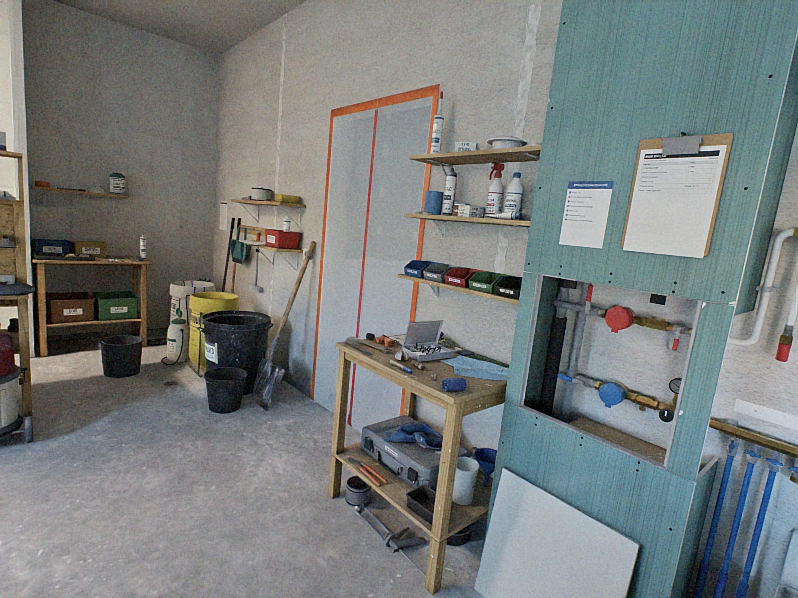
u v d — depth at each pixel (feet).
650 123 4.159
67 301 12.081
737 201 3.682
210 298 12.539
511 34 6.290
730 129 3.701
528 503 5.202
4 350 7.311
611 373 5.391
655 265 4.167
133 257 13.814
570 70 4.729
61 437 8.104
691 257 3.945
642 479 4.318
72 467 7.249
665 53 4.046
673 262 4.053
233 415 9.648
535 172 6.077
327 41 9.853
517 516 5.282
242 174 13.670
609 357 5.403
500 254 6.556
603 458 4.600
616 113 4.388
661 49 4.069
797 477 3.947
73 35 12.249
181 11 11.728
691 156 3.907
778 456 4.040
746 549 4.441
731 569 4.541
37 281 12.532
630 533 4.420
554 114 4.883
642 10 4.179
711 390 3.864
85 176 13.009
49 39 11.938
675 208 4.012
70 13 12.122
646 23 4.157
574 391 5.757
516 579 5.191
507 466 5.511
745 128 3.626
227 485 7.184
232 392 9.622
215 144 15.236
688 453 4.013
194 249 15.419
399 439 6.730
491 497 5.714
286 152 11.471
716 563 4.638
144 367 11.911
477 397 5.338
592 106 4.564
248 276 13.583
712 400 3.861
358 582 5.511
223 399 9.574
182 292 12.938
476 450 6.575
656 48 4.100
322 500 7.044
